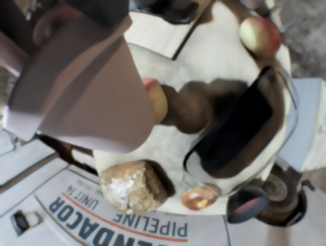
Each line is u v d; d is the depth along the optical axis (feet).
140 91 0.191
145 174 0.653
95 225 1.085
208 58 0.557
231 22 0.449
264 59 0.475
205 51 0.548
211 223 1.363
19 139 1.769
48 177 1.582
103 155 0.857
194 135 0.689
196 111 0.650
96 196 1.716
